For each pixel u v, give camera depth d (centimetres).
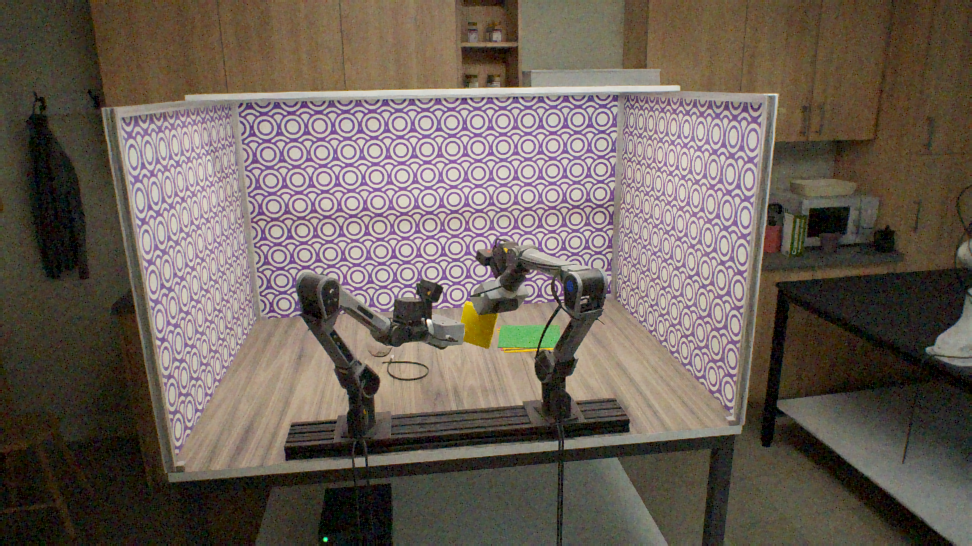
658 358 212.5
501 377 200.9
